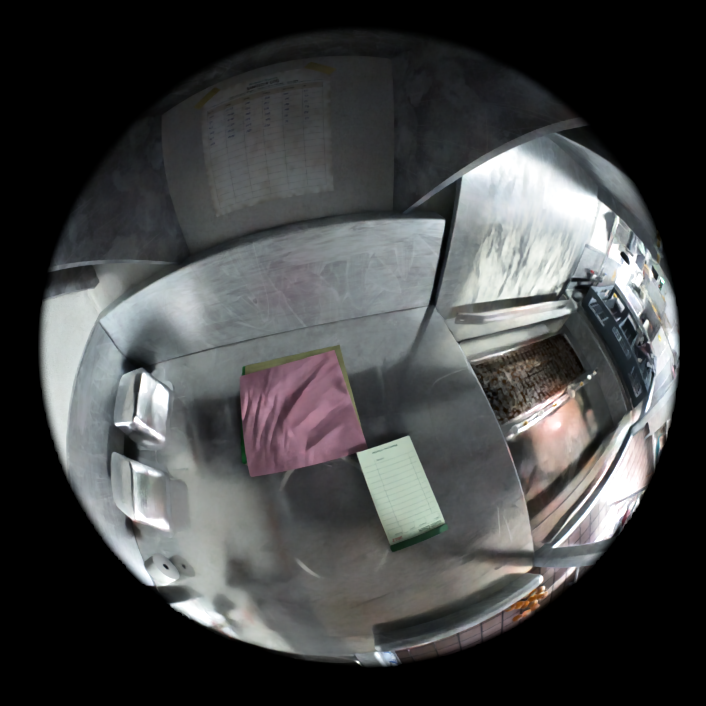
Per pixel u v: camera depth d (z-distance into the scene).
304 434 0.343
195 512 0.238
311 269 0.379
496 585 0.135
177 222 0.268
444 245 0.467
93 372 0.219
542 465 0.349
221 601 0.103
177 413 0.358
